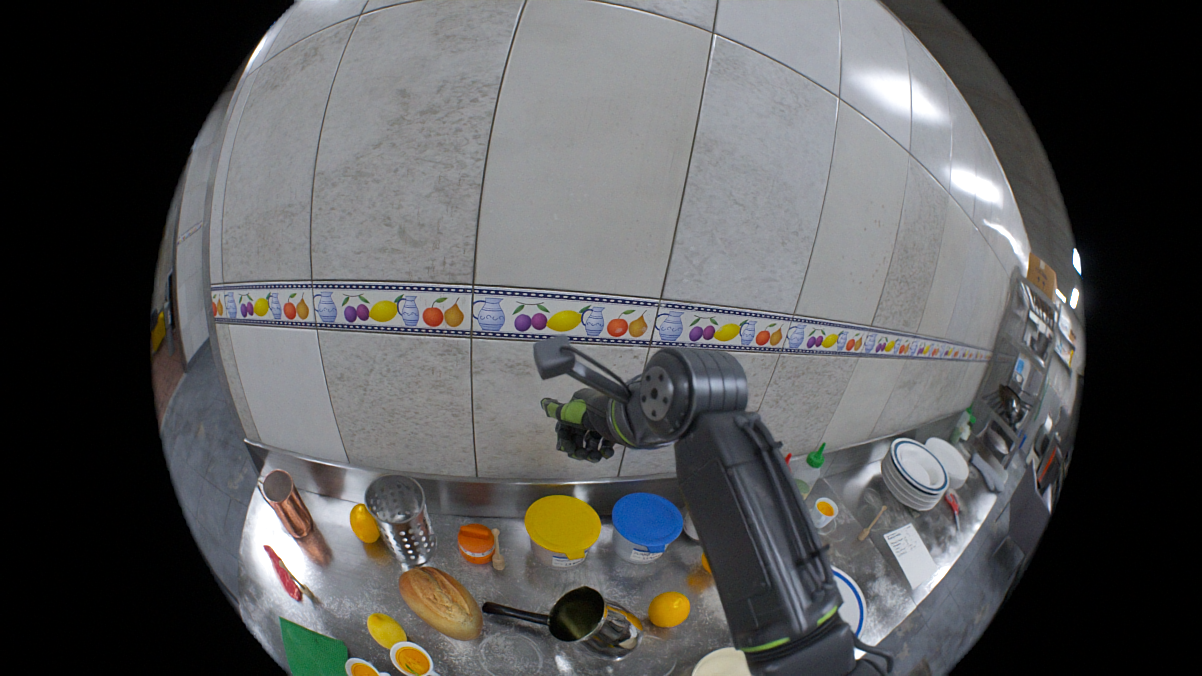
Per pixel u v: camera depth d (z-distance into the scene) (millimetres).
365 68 280
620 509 609
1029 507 757
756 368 644
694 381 242
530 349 523
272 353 402
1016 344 937
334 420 485
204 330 1589
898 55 401
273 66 174
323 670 160
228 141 194
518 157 405
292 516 379
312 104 270
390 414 509
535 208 440
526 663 368
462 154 385
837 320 652
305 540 398
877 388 802
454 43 308
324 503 497
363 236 390
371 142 338
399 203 388
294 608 247
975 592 822
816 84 429
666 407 250
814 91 434
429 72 319
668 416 251
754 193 497
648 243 496
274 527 371
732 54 390
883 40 383
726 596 189
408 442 539
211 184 208
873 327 696
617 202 461
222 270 302
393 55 287
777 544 177
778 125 454
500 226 438
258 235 319
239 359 376
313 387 450
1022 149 573
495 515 620
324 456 507
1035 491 749
